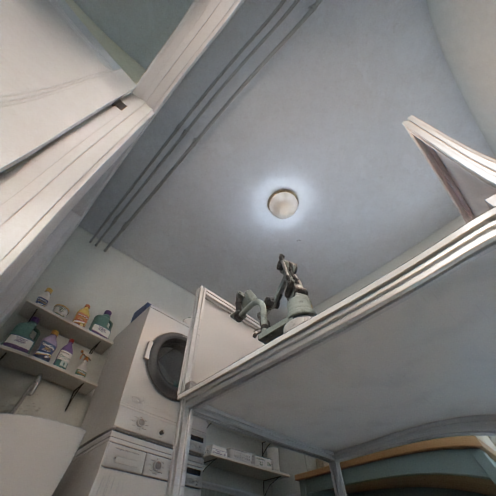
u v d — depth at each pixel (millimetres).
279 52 1981
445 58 1989
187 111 2231
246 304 1447
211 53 1989
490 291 807
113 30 1899
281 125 2289
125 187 2624
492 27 1611
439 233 2839
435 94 2118
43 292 2244
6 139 709
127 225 2729
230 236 2943
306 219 2814
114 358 2053
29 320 1977
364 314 799
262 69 2051
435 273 705
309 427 1378
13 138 726
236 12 1837
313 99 2170
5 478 1201
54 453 1286
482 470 1420
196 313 1525
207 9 1312
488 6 1575
